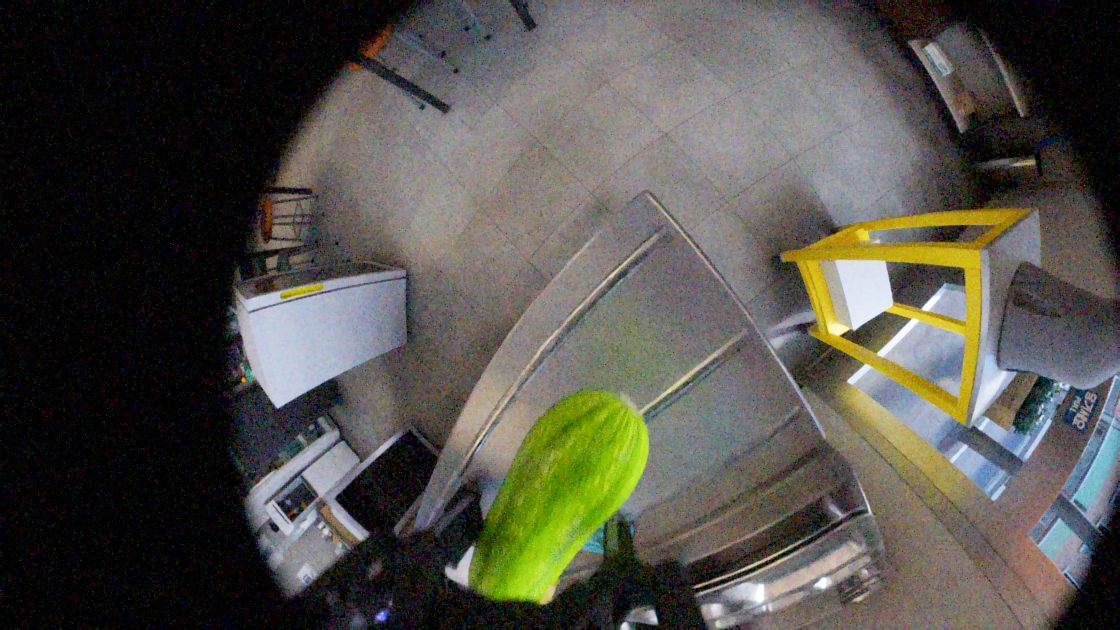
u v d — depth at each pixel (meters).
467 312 0.928
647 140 0.716
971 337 0.251
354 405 1.060
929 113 0.525
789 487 0.253
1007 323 0.195
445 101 0.439
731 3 0.352
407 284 0.812
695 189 0.815
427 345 0.963
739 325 0.194
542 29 0.360
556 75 0.520
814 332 0.954
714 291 0.182
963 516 0.289
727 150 0.747
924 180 0.736
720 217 0.867
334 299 0.389
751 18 0.401
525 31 0.344
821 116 0.653
